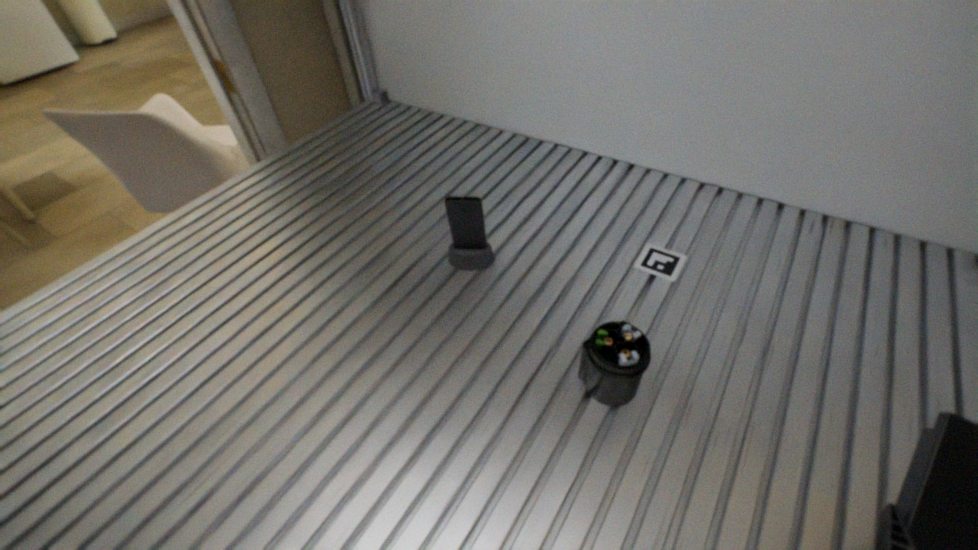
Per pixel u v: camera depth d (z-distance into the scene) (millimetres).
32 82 3902
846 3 602
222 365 629
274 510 491
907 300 644
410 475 510
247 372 627
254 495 503
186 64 4014
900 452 500
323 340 648
